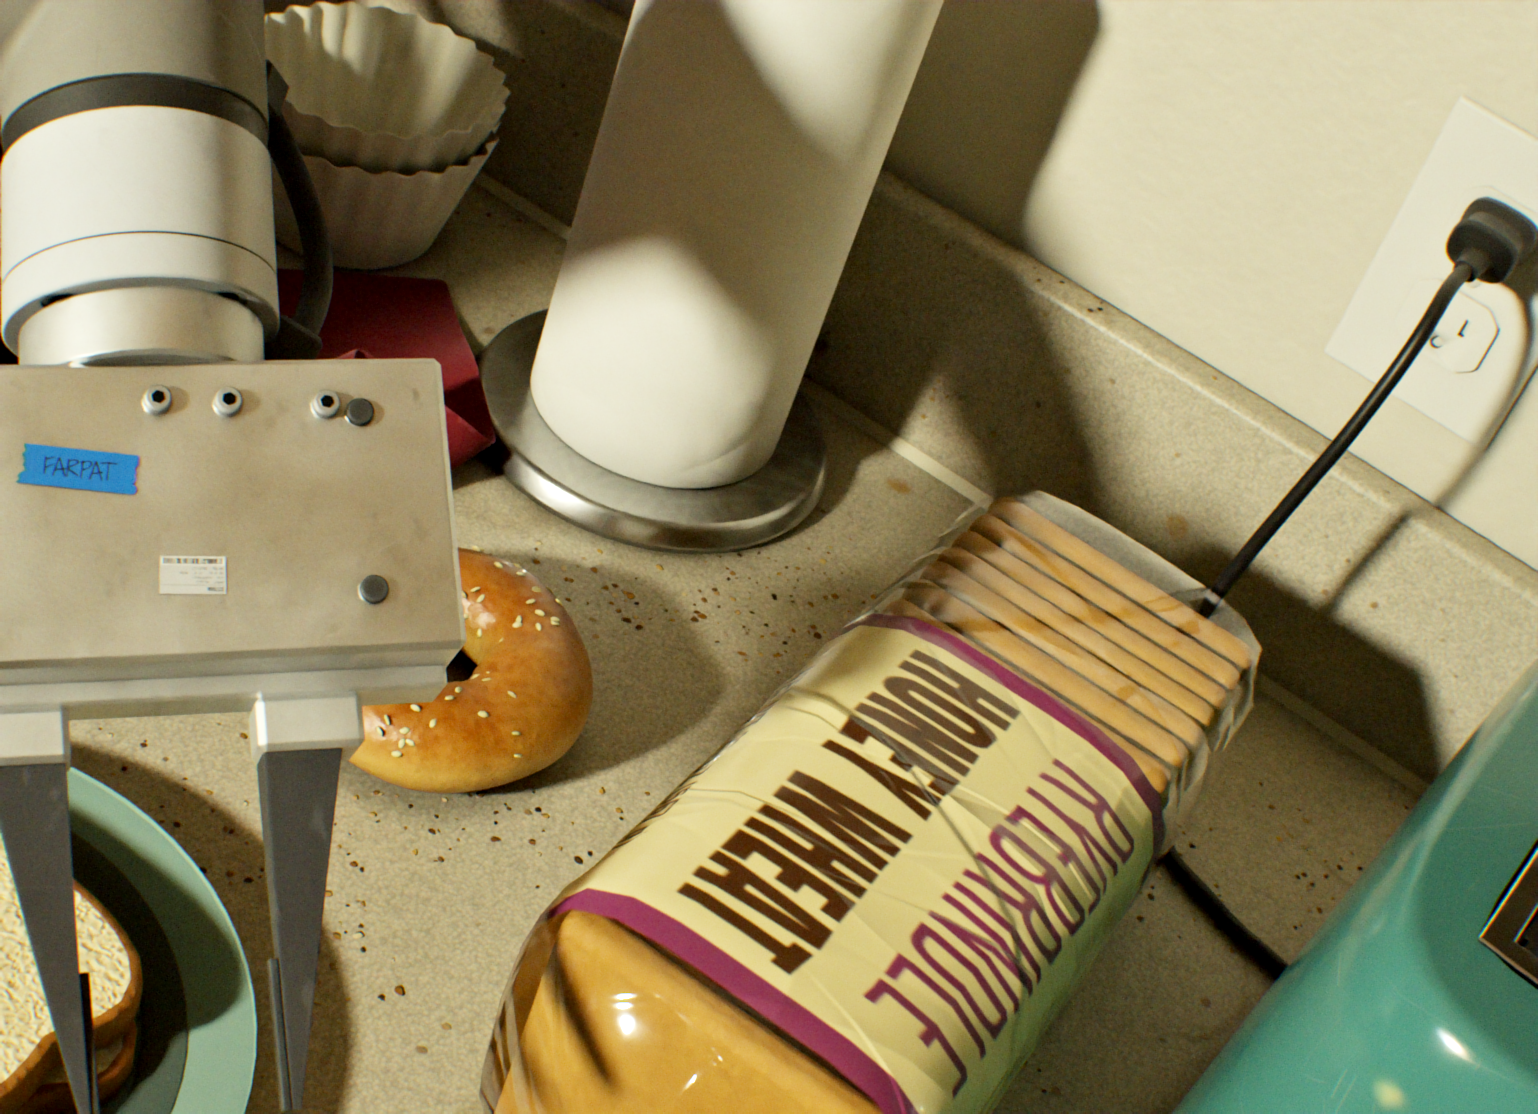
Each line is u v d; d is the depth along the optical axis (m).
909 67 0.676
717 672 0.713
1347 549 0.750
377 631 0.424
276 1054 0.414
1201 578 0.792
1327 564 0.757
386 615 0.426
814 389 0.858
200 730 0.626
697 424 0.745
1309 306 0.741
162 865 0.563
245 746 0.627
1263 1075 0.454
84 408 0.418
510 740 0.621
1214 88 0.726
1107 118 0.756
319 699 0.430
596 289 0.727
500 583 0.665
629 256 0.710
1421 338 0.623
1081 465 0.802
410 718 0.611
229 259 0.435
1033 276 0.782
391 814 0.623
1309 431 0.754
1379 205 0.709
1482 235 0.652
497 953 0.594
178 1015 0.528
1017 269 0.784
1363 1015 0.426
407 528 0.433
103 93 0.433
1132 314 0.785
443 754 0.612
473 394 0.776
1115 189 0.766
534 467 0.752
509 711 0.623
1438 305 0.623
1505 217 0.667
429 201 0.813
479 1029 0.572
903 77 0.677
